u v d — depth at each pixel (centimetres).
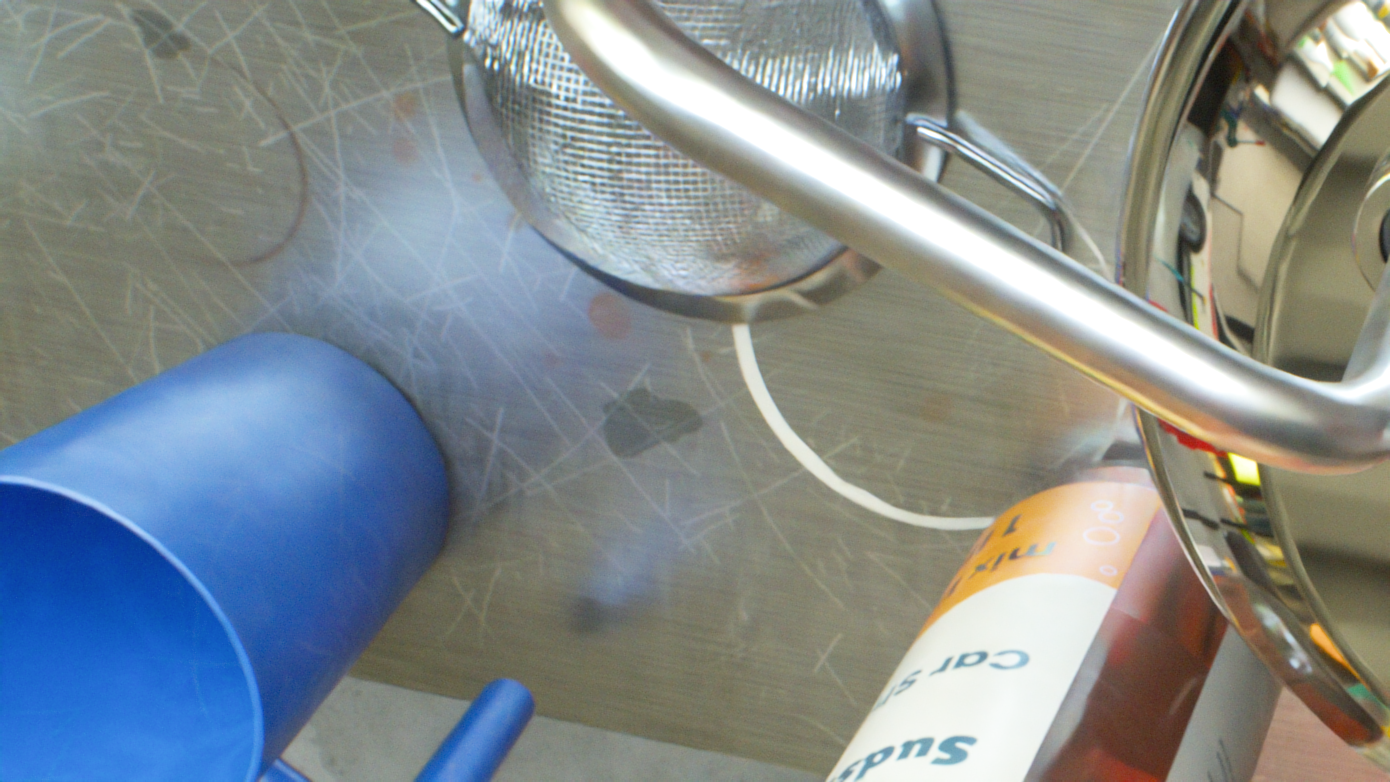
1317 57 29.4
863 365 60.5
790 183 21.2
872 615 64.1
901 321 59.7
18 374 65.6
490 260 61.1
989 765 47.1
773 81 57.3
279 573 55.8
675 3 56.8
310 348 62.2
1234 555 33.3
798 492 62.7
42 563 60.8
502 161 57.7
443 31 58.3
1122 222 33.4
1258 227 30.3
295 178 61.0
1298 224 29.8
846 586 63.8
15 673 59.6
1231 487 32.4
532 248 60.7
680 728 67.1
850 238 21.6
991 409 60.4
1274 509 31.8
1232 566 33.5
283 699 55.8
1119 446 60.2
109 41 60.2
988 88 56.4
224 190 61.6
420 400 63.5
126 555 63.3
